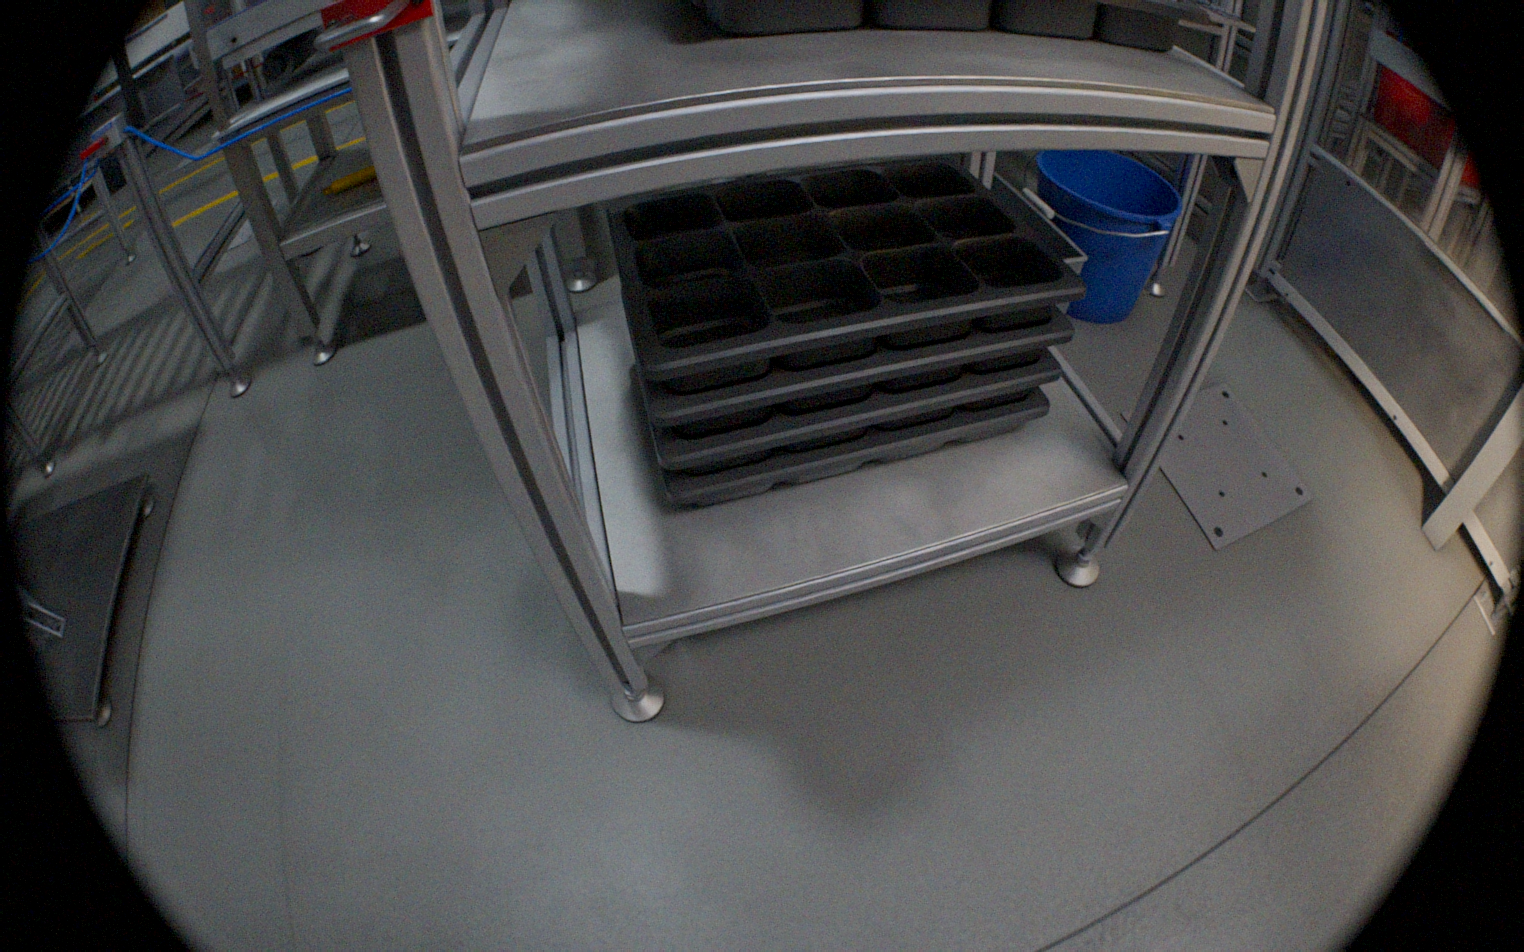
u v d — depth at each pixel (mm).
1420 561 760
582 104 277
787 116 291
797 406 586
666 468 572
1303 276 1058
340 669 740
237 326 1278
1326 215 944
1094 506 673
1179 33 1167
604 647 612
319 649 756
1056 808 623
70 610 683
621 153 295
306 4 710
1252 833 554
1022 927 537
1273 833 547
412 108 235
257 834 569
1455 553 755
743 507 652
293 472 965
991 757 672
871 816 638
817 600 627
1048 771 653
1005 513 638
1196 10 349
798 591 605
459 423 1025
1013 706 710
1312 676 674
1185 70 367
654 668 759
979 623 783
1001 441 698
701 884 592
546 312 811
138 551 845
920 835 620
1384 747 575
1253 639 727
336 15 188
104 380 1208
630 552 621
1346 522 833
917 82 294
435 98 235
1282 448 945
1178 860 556
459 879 578
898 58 313
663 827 634
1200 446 948
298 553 858
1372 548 793
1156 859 562
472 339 344
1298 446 946
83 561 755
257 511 911
